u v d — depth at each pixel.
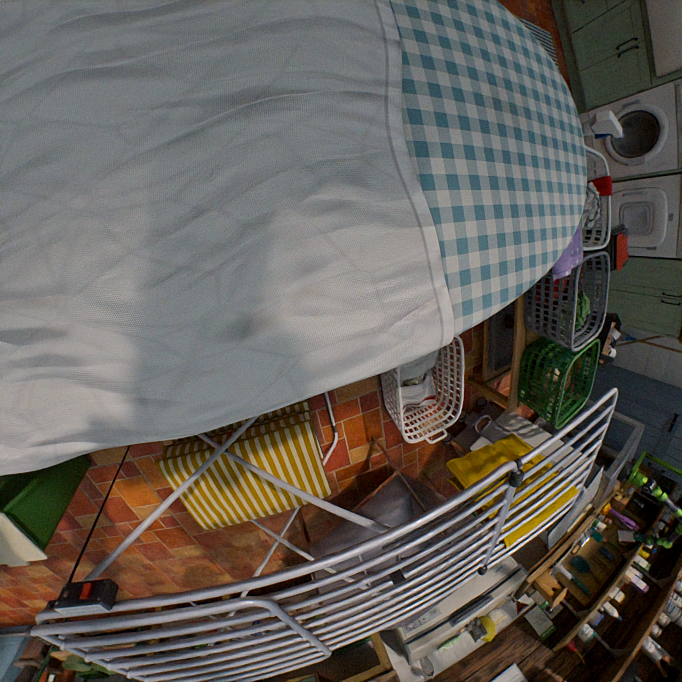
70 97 0.085
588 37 0.971
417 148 0.161
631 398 1.539
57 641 0.179
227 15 0.099
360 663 1.130
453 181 0.175
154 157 0.113
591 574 1.176
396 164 0.156
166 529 1.140
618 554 1.196
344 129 0.141
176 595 0.245
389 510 0.989
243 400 0.156
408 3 0.126
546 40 1.121
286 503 0.824
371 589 0.373
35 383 0.113
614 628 0.813
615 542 1.287
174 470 0.672
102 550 1.037
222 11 0.097
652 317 1.266
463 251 0.191
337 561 0.299
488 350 1.370
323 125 0.137
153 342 0.137
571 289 0.762
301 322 0.160
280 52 0.116
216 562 1.306
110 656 0.211
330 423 1.275
